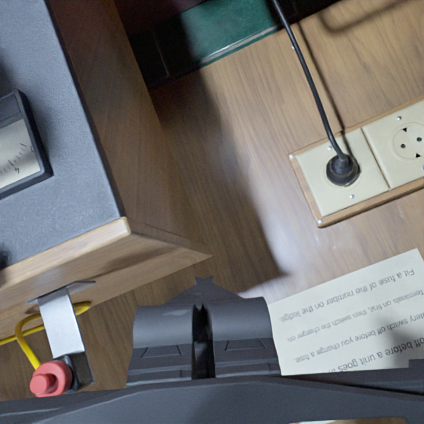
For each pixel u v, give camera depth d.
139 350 0.165
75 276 0.368
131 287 0.532
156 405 0.128
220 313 0.169
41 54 0.342
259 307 0.170
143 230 0.334
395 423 0.613
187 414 0.129
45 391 0.328
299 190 0.674
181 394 0.127
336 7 0.699
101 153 0.329
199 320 0.186
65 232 0.321
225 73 0.719
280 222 0.674
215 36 0.752
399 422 0.613
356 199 0.623
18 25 0.349
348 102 0.677
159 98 0.735
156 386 0.128
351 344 0.634
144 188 0.394
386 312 0.631
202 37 0.756
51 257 0.316
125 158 0.378
